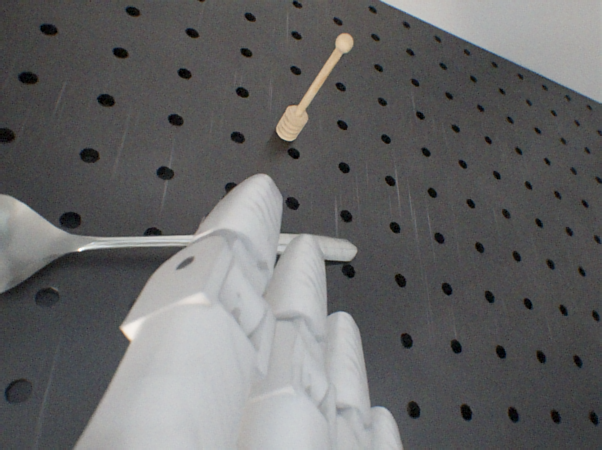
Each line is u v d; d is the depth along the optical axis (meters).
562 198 0.522
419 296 0.360
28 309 0.237
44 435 0.217
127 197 0.289
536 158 0.536
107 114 0.309
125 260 0.271
